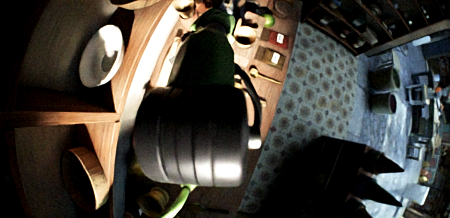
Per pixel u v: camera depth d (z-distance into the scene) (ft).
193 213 2.050
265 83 2.070
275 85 2.081
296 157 5.001
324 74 5.005
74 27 0.464
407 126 5.686
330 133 5.081
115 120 0.824
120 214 1.787
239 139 0.221
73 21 0.425
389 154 5.504
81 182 0.747
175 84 0.280
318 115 5.021
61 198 0.561
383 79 4.326
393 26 2.329
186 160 0.219
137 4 0.630
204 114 0.227
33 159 0.293
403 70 5.569
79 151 0.688
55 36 0.327
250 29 1.527
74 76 0.663
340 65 5.058
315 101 4.998
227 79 0.318
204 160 0.221
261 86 2.068
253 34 1.555
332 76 5.035
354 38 4.315
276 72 2.077
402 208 6.250
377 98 4.680
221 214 2.080
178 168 0.227
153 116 0.219
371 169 2.542
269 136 4.910
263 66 2.062
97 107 0.705
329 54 5.009
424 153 6.406
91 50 0.686
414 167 6.110
